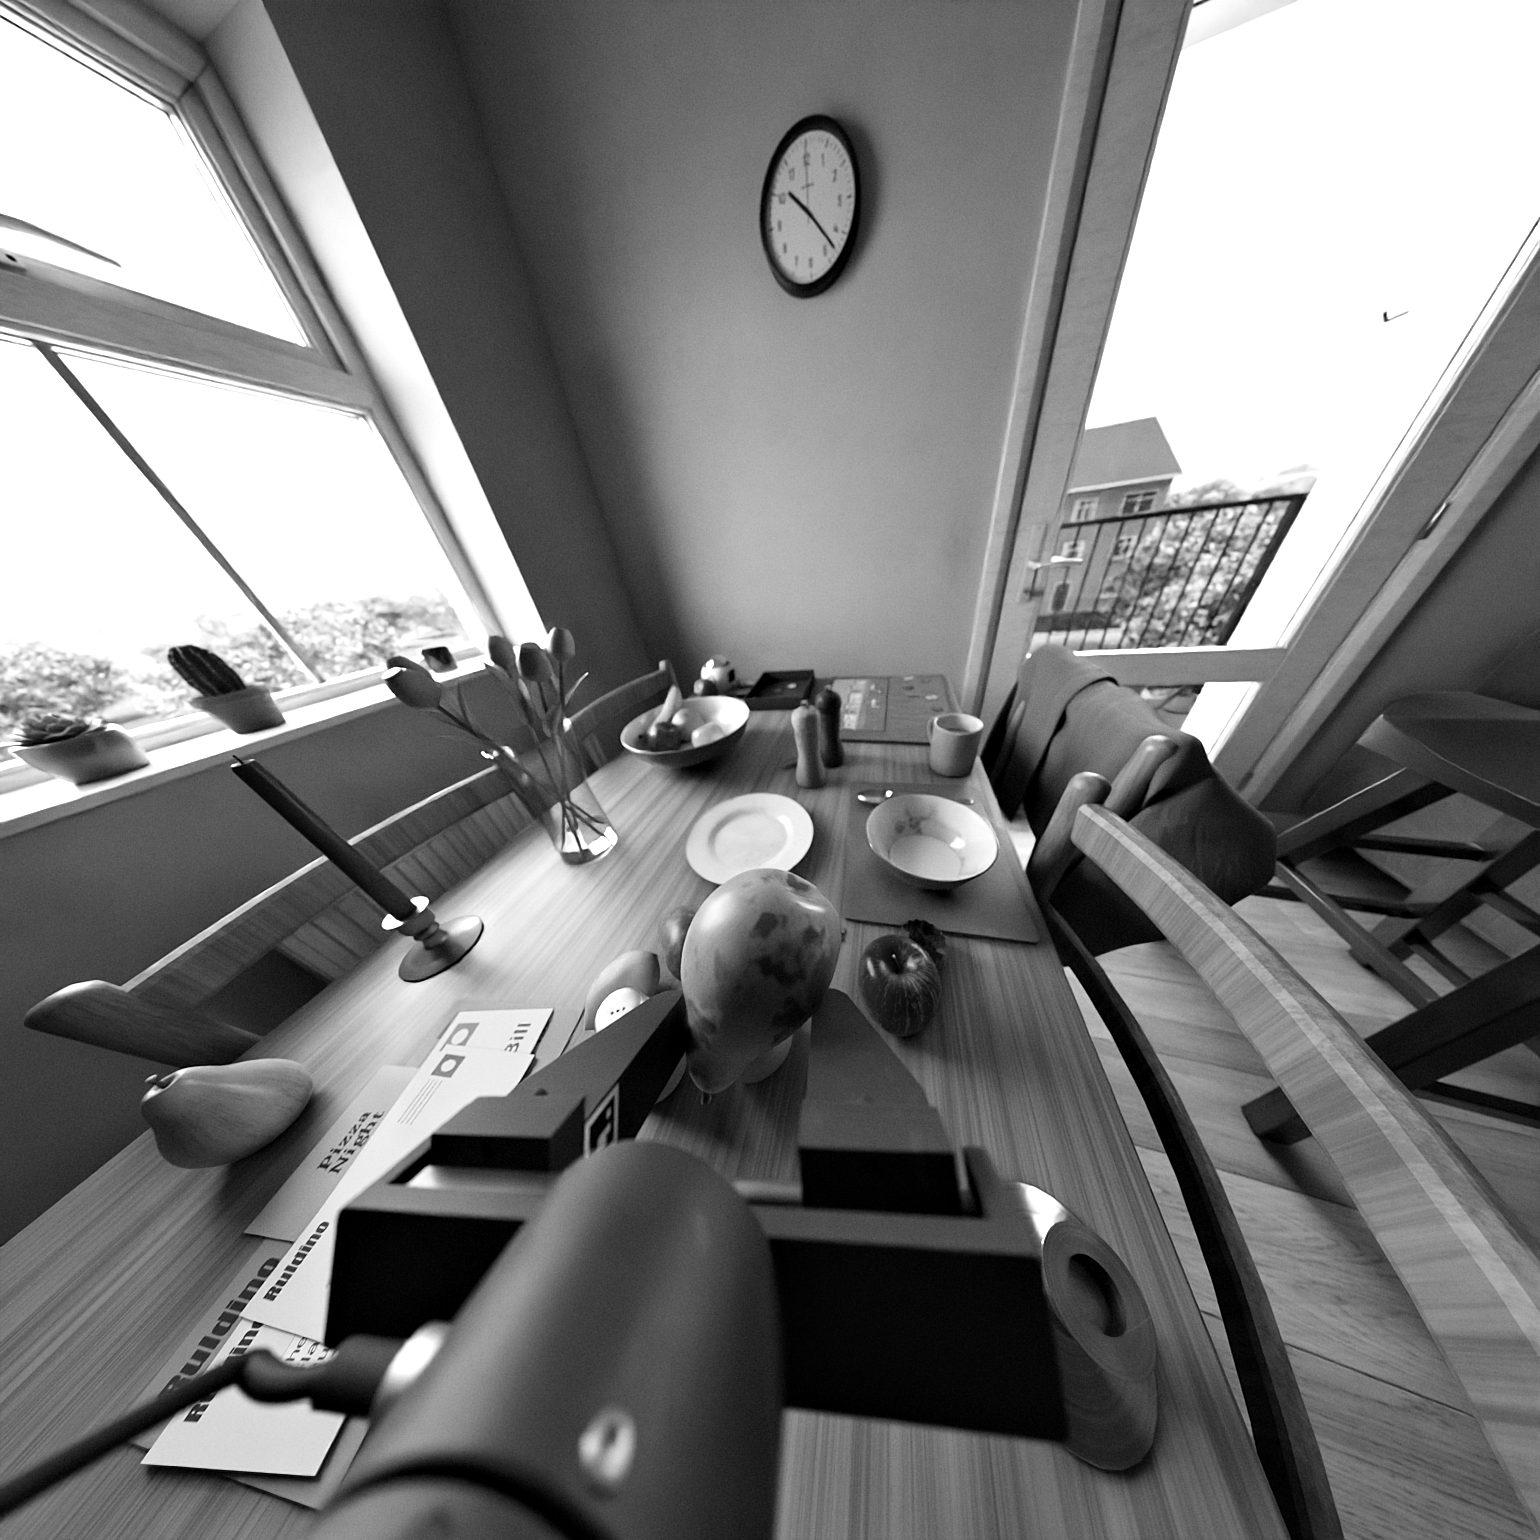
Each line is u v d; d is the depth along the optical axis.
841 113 0.773
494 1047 0.347
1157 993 0.936
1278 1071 0.232
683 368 1.072
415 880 0.775
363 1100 0.323
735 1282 0.057
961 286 0.853
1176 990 0.937
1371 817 0.684
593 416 1.201
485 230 0.940
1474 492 0.806
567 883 0.529
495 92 0.887
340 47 0.689
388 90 0.755
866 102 0.758
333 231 0.746
